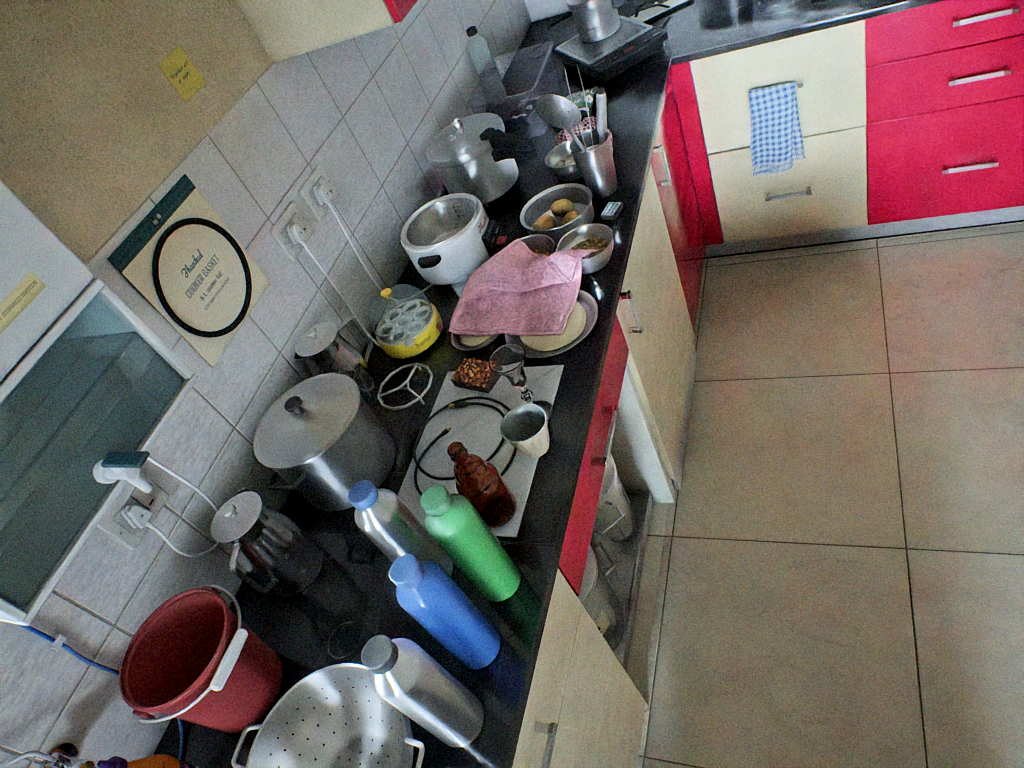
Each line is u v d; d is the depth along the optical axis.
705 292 2.685
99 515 0.864
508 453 1.336
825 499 1.966
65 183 1.096
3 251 0.778
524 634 1.084
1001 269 2.263
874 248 2.520
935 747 1.510
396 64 1.934
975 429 1.943
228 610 1.087
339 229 1.684
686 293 2.325
